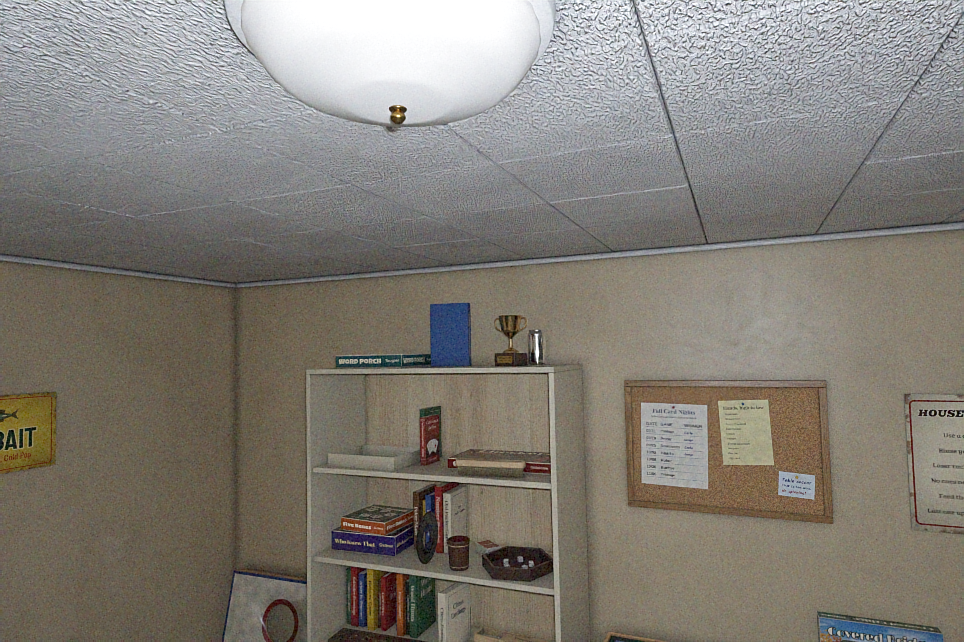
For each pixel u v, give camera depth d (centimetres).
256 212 145.6
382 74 56.5
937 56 74.9
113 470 228.6
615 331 215.4
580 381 215.5
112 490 228.1
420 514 225.3
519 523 225.2
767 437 194.3
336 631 229.9
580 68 74.6
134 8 60.4
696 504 202.1
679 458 204.5
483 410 232.2
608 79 77.8
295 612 254.5
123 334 234.0
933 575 177.8
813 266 191.7
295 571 267.6
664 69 75.4
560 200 139.7
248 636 260.3
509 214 153.1
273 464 274.2
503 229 171.8
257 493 277.3
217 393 274.2
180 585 253.7
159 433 246.7
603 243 198.1
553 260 223.1
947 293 178.2
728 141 102.4
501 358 208.1
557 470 184.9
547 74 76.0
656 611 207.4
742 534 197.6
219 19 62.4
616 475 213.9
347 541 223.2
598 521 215.9
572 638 193.5
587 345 219.2
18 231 163.0
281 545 271.1
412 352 247.7
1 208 137.9
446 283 242.4
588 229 174.3
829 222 172.9
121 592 230.3
